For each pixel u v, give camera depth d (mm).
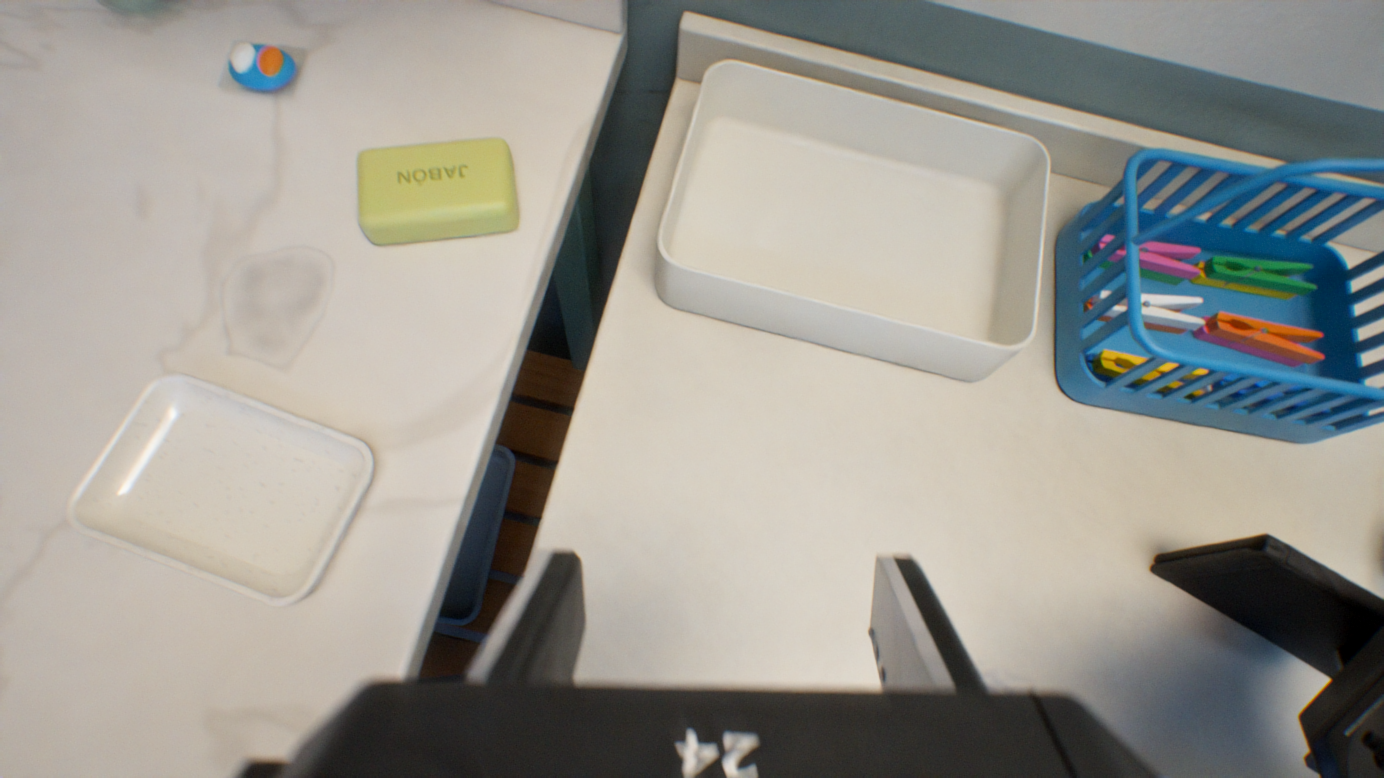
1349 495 504
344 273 456
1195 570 442
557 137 501
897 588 143
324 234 463
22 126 467
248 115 485
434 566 408
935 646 124
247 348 436
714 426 479
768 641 440
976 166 536
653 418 477
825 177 542
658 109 627
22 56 482
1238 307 540
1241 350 526
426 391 438
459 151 456
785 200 533
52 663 377
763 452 476
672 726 89
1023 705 93
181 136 475
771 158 543
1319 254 532
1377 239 555
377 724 90
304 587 380
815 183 540
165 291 442
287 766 95
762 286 446
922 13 485
